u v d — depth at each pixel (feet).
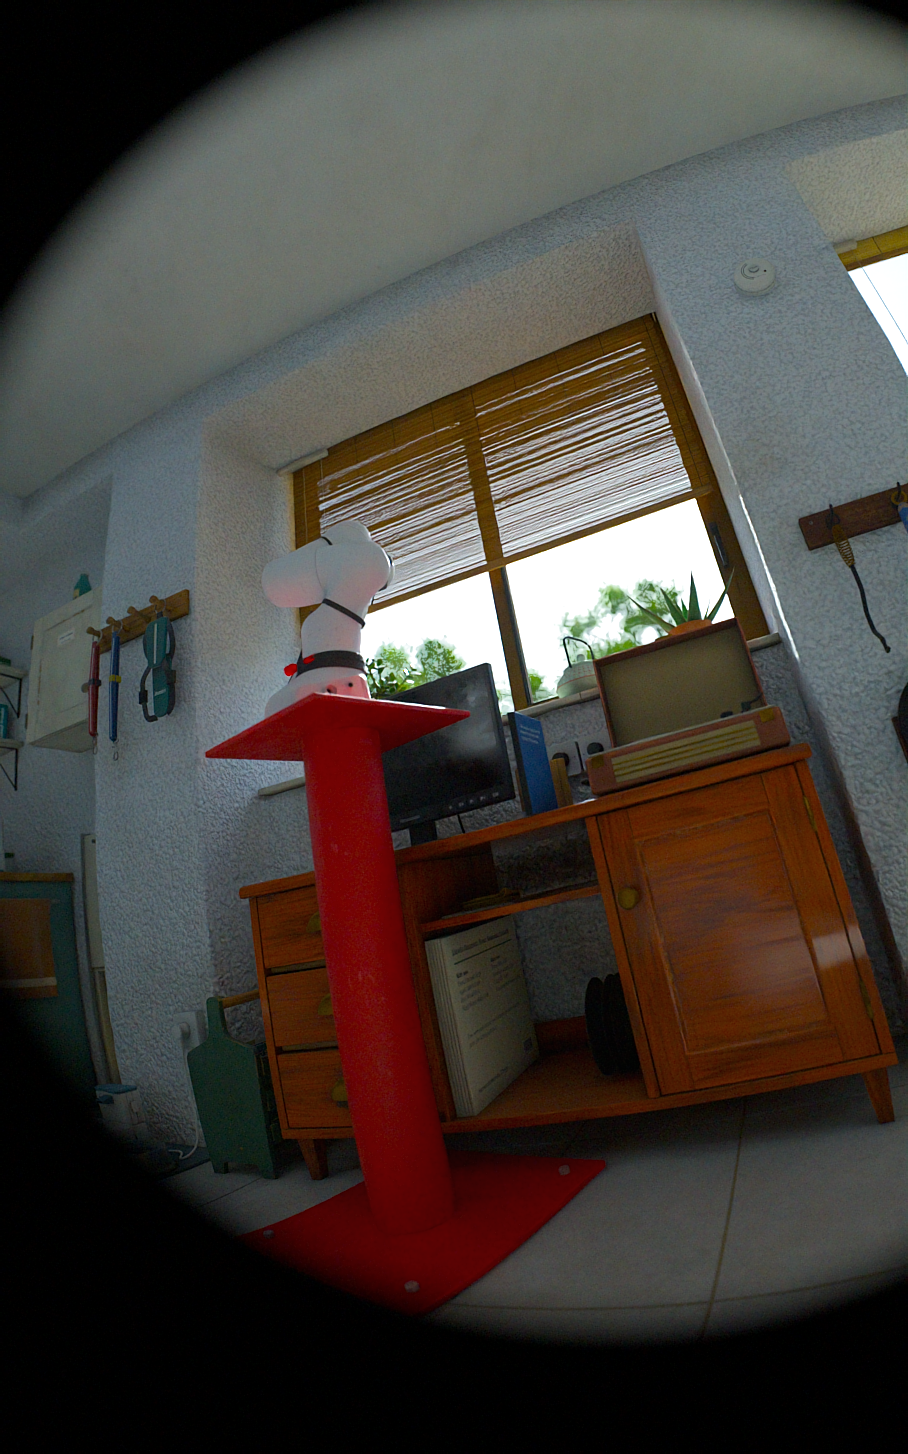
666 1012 3.121
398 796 4.540
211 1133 3.638
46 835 6.441
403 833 5.214
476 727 4.460
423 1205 2.645
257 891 3.890
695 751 3.455
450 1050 3.407
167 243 4.860
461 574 6.338
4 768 6.977
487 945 4.074
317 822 3.262
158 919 4.777
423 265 5.905
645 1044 3.100
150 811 5.083
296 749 3.638
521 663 6.218
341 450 7.305
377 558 3.890
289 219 5.059
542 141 4.998
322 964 3.761
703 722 4.565
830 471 4.236
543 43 4.187
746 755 3.410
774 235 4.913
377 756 3.545
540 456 6.483
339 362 6.128
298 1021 3.636
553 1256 2.286
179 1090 4.319
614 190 5.548
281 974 3.758
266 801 5.673
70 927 5.885
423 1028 3.422
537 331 6.415
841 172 5.278
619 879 3.366
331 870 3.159
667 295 5.021
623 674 4.856
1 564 7.313
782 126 5.245
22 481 6.817
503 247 5.714
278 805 5.630
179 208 4.599
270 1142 3.544
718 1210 2.410
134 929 4.822
